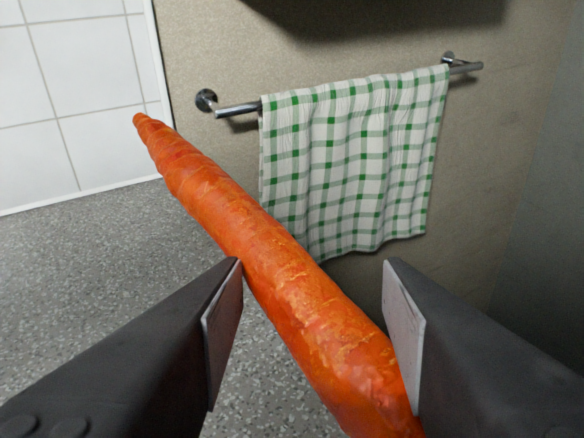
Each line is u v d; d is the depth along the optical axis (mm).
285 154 556
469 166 897
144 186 541
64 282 381
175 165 155
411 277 111
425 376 86
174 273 387
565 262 1001
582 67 847
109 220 472
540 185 1005
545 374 63
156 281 378
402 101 618
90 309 349
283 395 275
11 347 316
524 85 862
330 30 595
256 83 578
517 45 797
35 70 441
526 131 941
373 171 639
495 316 1249
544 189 998
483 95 815
